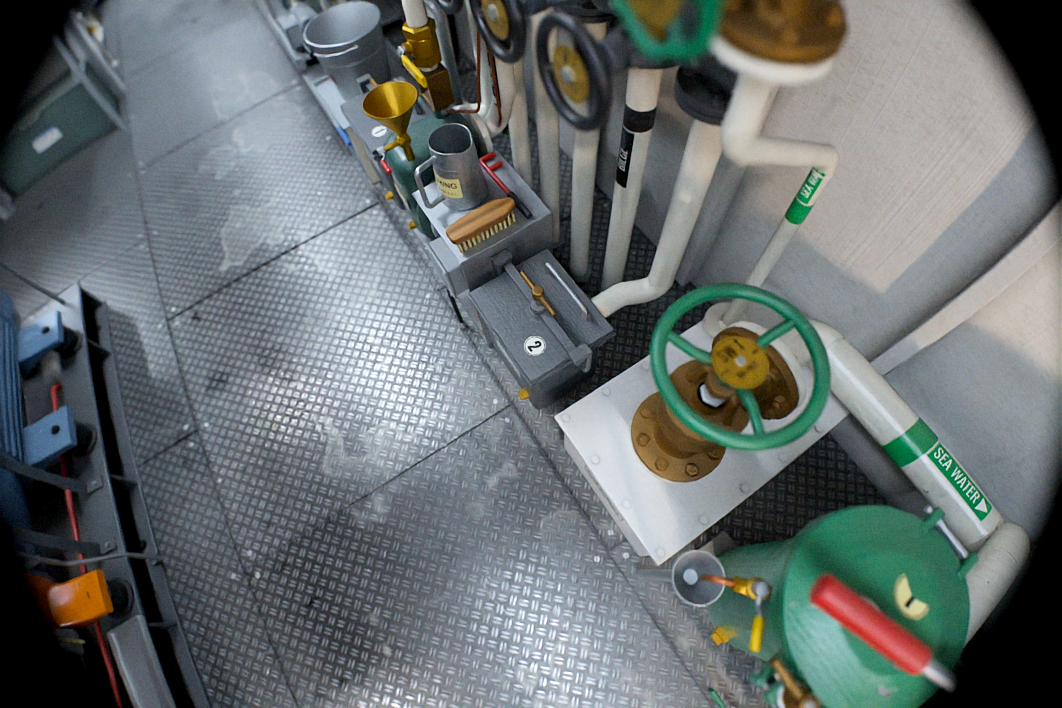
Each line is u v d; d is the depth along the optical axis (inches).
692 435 30.84
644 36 12.70
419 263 67.70
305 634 47.92
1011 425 31.50
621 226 46.19
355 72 60.89
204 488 55.58
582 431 44.12
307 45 58.68
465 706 44.21
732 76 22.54
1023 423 30.36
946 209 29.22
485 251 43.71
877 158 32.01
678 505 40.69
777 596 21.28
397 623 48.02
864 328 41.29
